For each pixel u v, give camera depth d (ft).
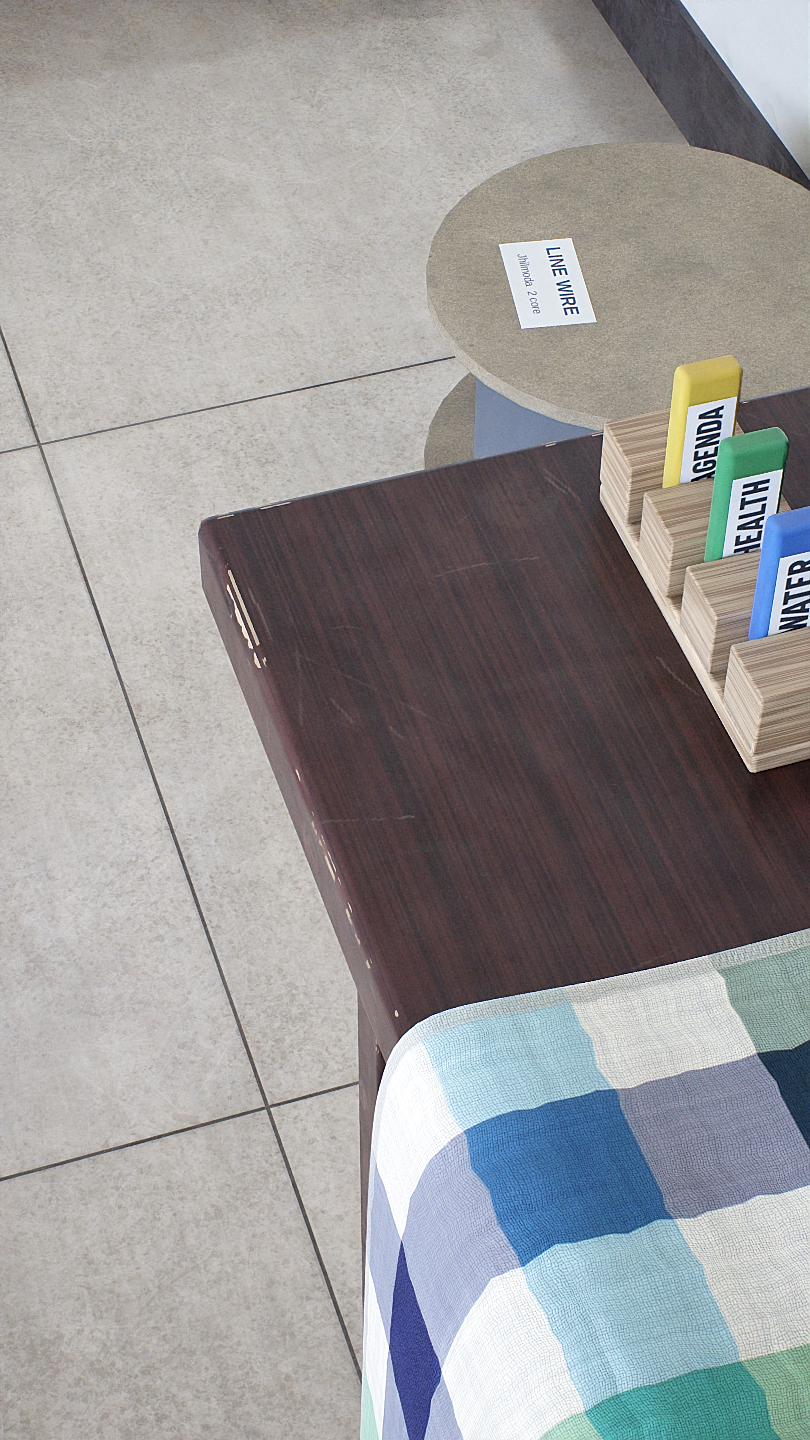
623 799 2.165
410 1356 1.981
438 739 2.209
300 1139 4.813
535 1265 1.848
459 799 2.164
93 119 6.995
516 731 2.216
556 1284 1.835
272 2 7.384
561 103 7.054
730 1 6.491
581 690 2.248
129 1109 4.856
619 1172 1.902
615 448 2.322
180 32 7.279
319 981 5.058
